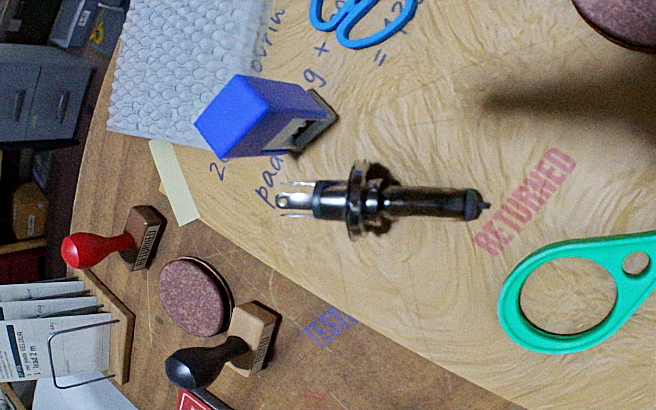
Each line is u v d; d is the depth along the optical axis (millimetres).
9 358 282
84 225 366
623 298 156
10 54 1440
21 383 1709
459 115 194
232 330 255
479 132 190
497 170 189
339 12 207
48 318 298
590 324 174
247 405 293
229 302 274
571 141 171
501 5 175
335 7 215
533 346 178
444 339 211
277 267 255
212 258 282
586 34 159
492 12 177
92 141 340
